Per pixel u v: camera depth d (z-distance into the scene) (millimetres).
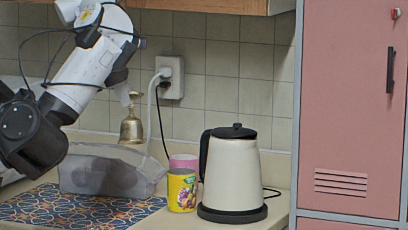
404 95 2671
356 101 2714
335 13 2670
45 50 3297
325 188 2800
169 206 2920
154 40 3176
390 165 2730
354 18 2658
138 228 2773
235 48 3104
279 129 3128
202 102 3181
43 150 2327
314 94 2743
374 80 2685
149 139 3178
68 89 2332
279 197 3081
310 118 2763
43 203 2949
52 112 2334
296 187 2825
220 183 2819
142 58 3203
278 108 3112
